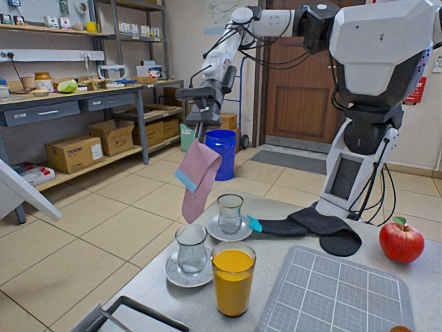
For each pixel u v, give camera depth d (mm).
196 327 413
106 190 2371
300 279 498
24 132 2339
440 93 2425
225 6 3122
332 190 958
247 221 651
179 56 3633
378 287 481
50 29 2154
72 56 2492
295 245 588
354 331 404
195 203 844
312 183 2515
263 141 3605
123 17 3056
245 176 2658
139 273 515
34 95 1935
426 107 2505
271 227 648
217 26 3242
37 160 2474
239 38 962
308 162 3017
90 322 386
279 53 3178
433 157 2599
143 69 3205
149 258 1574
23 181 1297
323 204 915
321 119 3179
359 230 645
